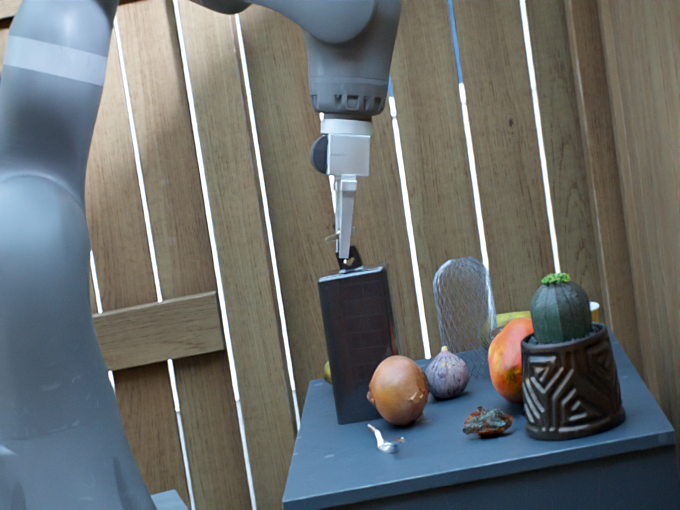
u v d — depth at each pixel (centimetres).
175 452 262.4
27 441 213.4
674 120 190.3
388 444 192.3
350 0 197.7
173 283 259.2
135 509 218.7
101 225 258.6
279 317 261.6
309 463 193.2
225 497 263.0
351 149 204.3
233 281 256.5
